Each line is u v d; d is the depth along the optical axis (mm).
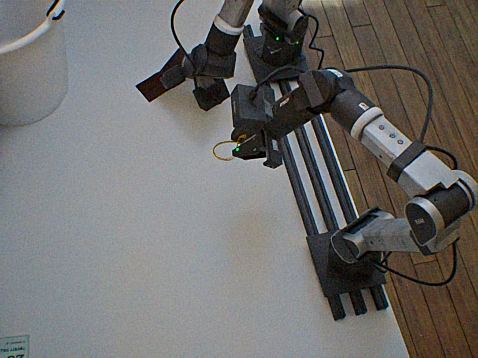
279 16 1399
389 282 2108
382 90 2450
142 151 1441
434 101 2443
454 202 924
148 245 1343
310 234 1356
